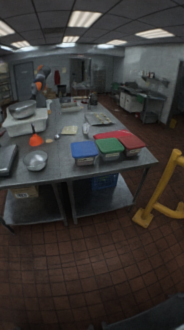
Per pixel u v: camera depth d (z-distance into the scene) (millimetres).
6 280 892
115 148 1043
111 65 6323
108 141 1121
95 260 1221
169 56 2781
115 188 1731
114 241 1402
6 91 5724
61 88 6103
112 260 1218
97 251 1306
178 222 1533
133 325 502
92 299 867
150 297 830
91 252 1295
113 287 970
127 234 1468
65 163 1074
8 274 956
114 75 6530
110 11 1370
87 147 1043
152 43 3160
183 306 541
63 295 884
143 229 1508
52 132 1484
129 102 4438
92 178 1566
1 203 1700
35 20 1549
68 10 1329
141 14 1301
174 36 1919
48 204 1504
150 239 1392
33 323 567
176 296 649
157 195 1271
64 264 1166
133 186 2082
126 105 4695
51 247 1311
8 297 738
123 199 1595
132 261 1195
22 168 1009
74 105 2287
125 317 684
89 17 1705
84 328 595
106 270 1128
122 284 991
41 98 2184
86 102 2360
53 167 1033
